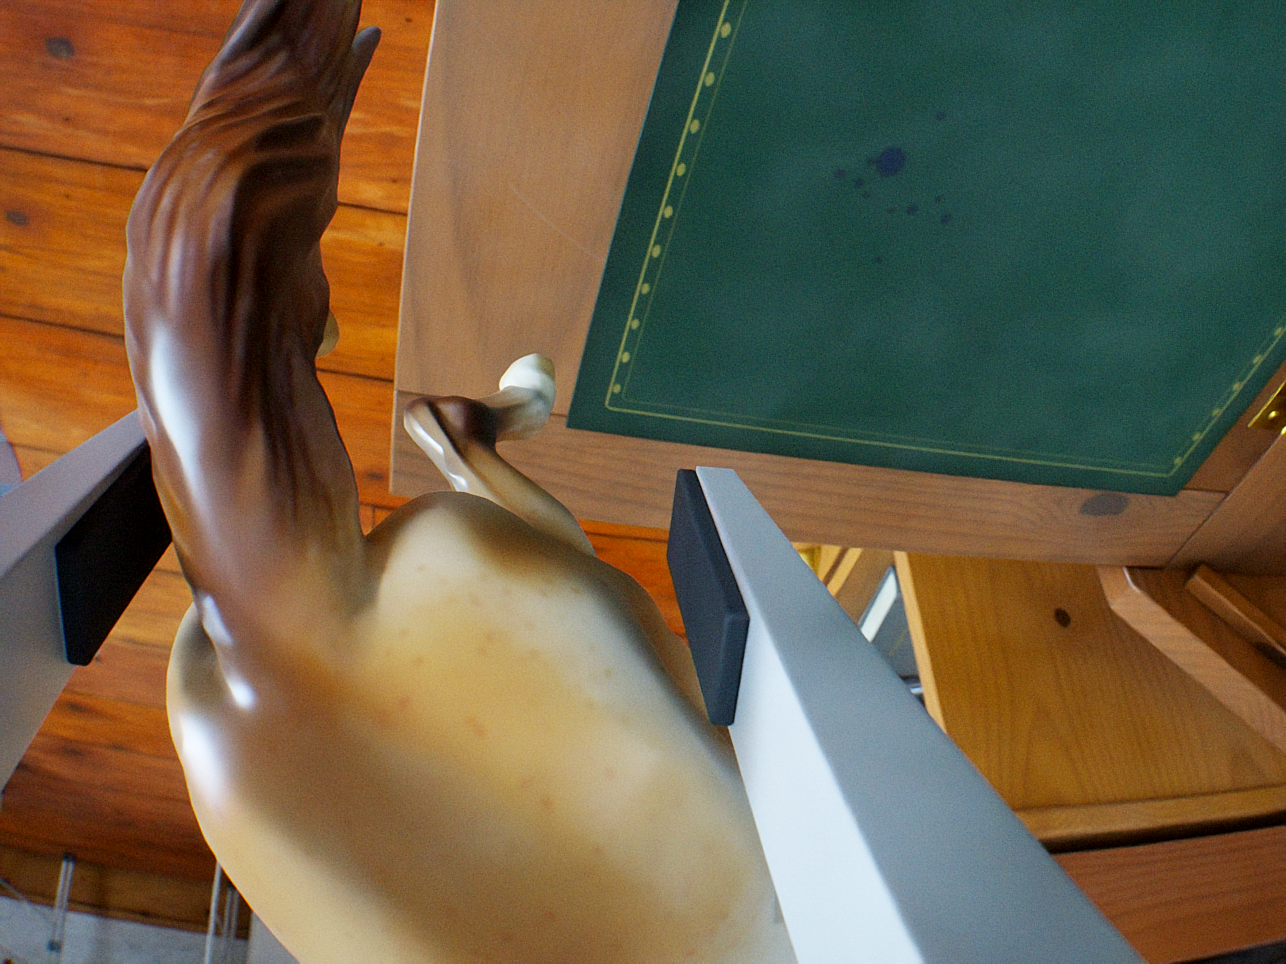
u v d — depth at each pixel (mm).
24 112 950
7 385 1202
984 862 53
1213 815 703
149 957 2348
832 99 269
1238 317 352
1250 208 318
